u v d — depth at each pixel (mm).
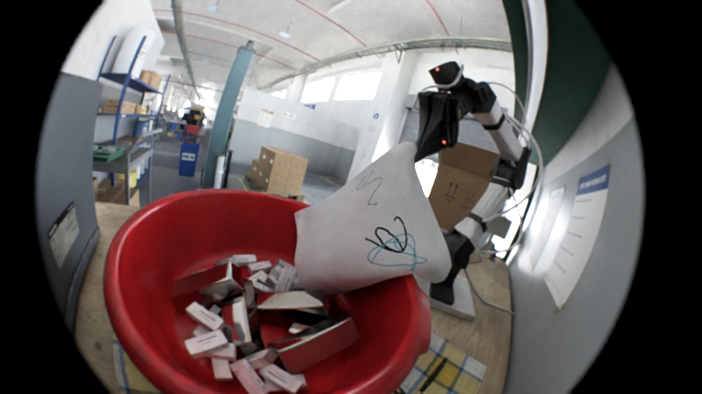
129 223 114
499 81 3322
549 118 292
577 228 172
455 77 277
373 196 276
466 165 744
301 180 3140
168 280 183
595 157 118
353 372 149
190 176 2831
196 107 12023
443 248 265
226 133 2424
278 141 6095
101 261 116
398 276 220
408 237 235
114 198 608
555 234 296
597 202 103
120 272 69
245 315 178
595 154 117
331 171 8087
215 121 2243
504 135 329
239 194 334
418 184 291
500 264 734
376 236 240
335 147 7751
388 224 244
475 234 378
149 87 1170
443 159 835
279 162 2763
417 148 293
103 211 201
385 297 240
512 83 3029
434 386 150
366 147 5825
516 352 170
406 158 286
